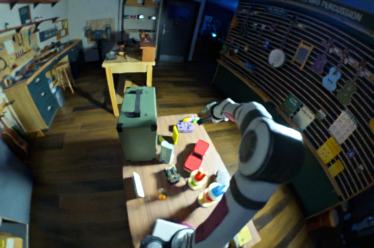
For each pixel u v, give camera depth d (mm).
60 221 696
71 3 1537
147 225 460
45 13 888
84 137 1470
